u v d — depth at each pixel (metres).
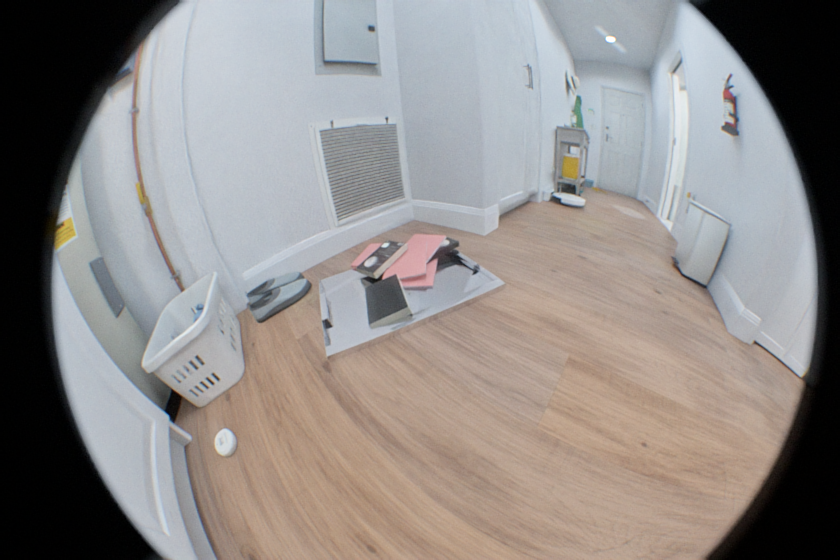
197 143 0.349
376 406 0.414
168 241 0.390
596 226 1.227
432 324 0.613
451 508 0.236
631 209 1.797
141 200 0.206
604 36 0.818
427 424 0.378
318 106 0.675
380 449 0.334
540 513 0.200
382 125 0.956
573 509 0.186
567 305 0.622
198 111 0.276
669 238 1.106
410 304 0.691
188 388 0.289
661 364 0.364
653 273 0.719
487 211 1.065
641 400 0.313
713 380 0.232
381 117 0.936
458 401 0.416
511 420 0.365
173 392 0.295
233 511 0.141
